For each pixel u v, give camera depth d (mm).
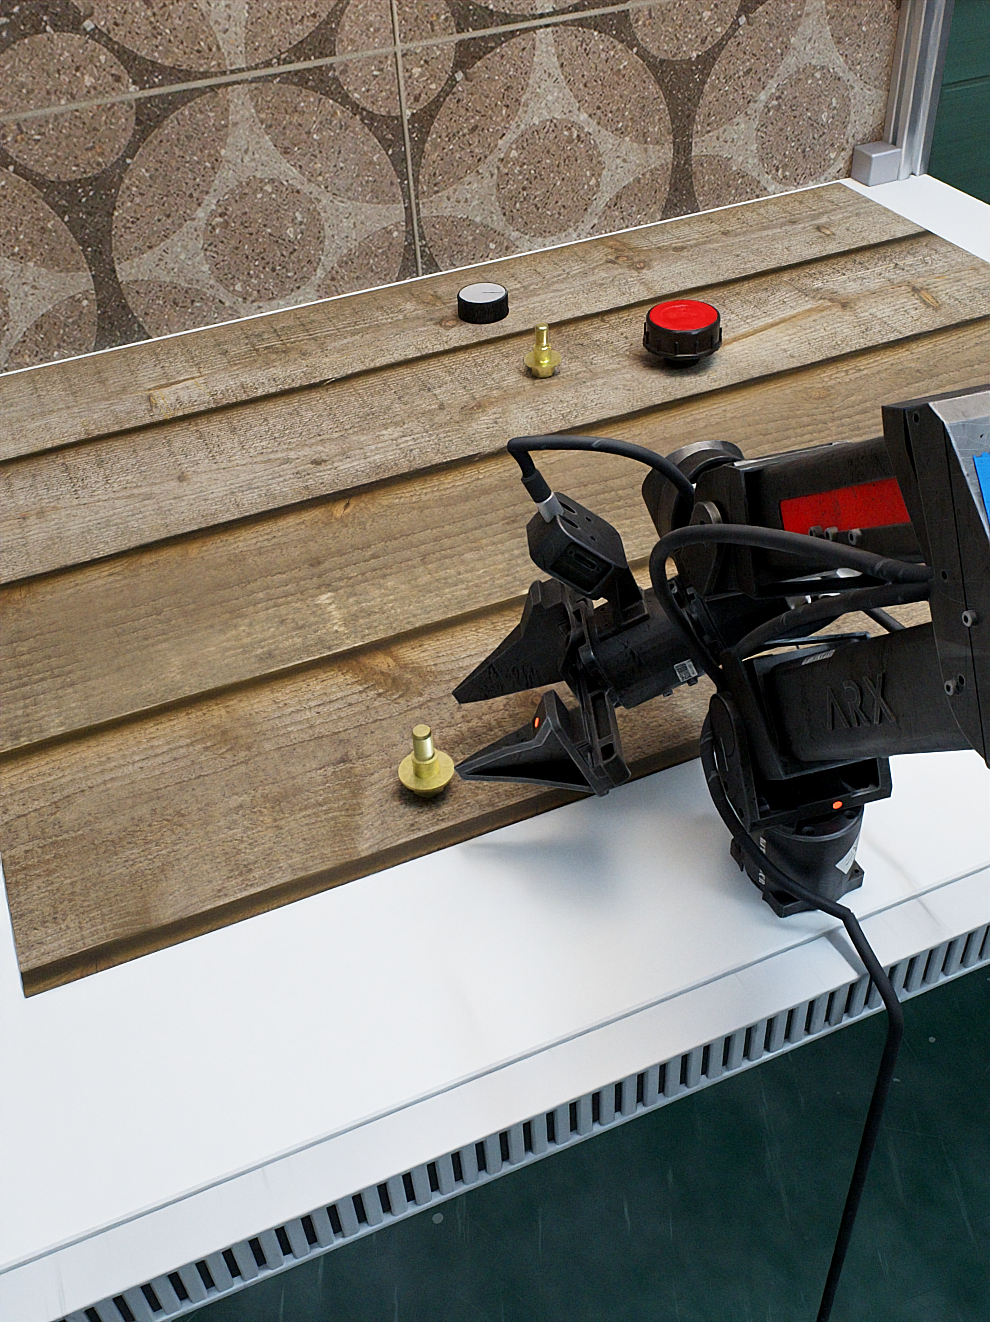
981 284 1254
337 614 916
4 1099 638
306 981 681
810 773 682
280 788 787
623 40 1289
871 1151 731
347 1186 597
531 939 694
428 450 1079
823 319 1218
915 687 482
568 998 664
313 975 684
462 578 940
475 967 682
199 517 1021
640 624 697
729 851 732
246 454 1091
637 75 1316
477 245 1357
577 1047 645
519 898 715
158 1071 645
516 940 694
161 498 1046
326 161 1242
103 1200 595
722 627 685
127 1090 638
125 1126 623
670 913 701
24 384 1212
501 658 771
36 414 1166
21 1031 668
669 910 703
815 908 696
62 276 1208
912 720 490
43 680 879
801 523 552
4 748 829
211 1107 628
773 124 1412
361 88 1215
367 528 996
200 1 1118
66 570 977
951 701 426
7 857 757
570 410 1115
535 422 1103
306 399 1158
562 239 1392
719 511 630
